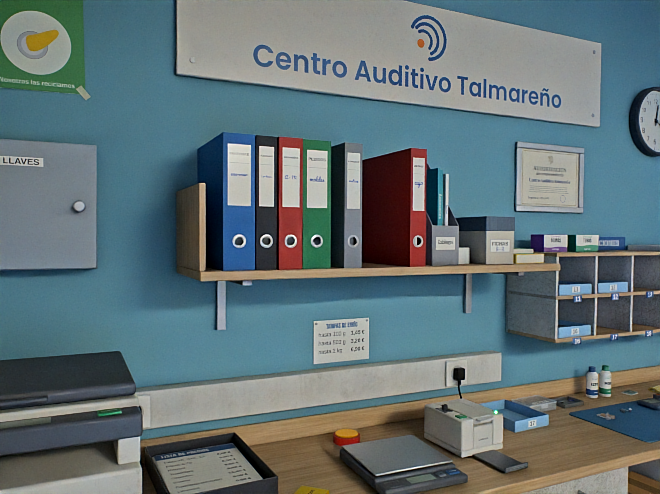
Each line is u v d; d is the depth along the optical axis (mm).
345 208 1402
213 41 1517
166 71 1488
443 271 1527
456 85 1867
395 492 1277
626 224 2278
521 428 1736
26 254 1291
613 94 2223
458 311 1926
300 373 1638
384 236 1608
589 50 2128
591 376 2093
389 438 1556
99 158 1424
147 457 1420
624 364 2298
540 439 1668
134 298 1471
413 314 1847
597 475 1525
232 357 1589
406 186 1501
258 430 1614
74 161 1328
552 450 1583
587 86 2129
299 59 1625
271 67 1590
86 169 1340
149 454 1465
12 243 1278
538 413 1826
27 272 1363
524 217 2042
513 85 1973
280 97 1627
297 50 1622
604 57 2195
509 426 1742
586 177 2172
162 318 1503
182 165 1513
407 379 1785
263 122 1607
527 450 1582
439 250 1555
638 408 1966
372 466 1366
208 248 1409
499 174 1986
